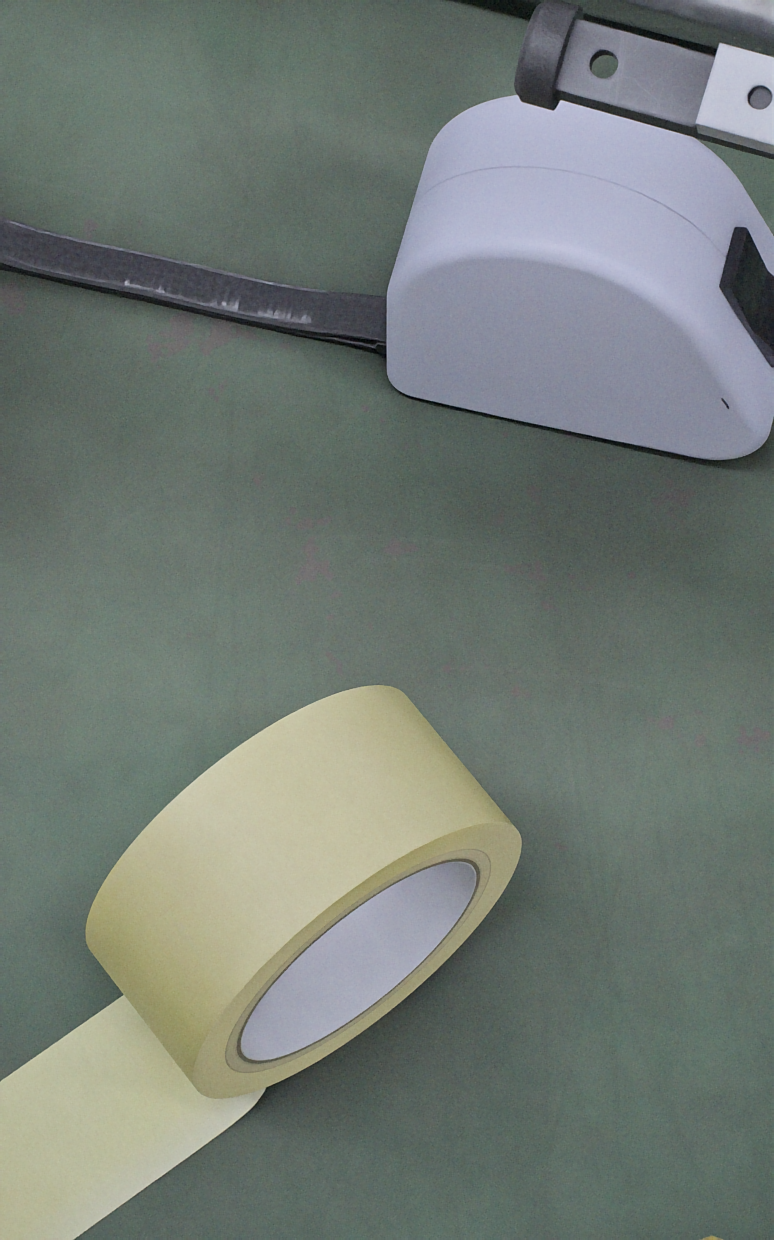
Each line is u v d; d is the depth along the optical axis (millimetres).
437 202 617
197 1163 593
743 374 624
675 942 610
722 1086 599
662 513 645
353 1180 592
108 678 631
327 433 652
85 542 643
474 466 649
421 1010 605
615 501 646
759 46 671
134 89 685
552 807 621
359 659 633
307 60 687
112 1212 590
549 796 622
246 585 639
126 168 677
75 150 679
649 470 649
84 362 659
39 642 634
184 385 657
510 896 614
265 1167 593
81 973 608
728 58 436
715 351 615
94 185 675
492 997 606
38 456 650
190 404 655
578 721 628
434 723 628
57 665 632
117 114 682
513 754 625
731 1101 598
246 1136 595
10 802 621
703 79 442
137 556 642
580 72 444
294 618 636
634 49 444
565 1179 592
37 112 682
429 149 636
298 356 659
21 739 626
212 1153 594
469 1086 599
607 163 607
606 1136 595
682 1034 603
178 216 672
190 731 627
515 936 611
